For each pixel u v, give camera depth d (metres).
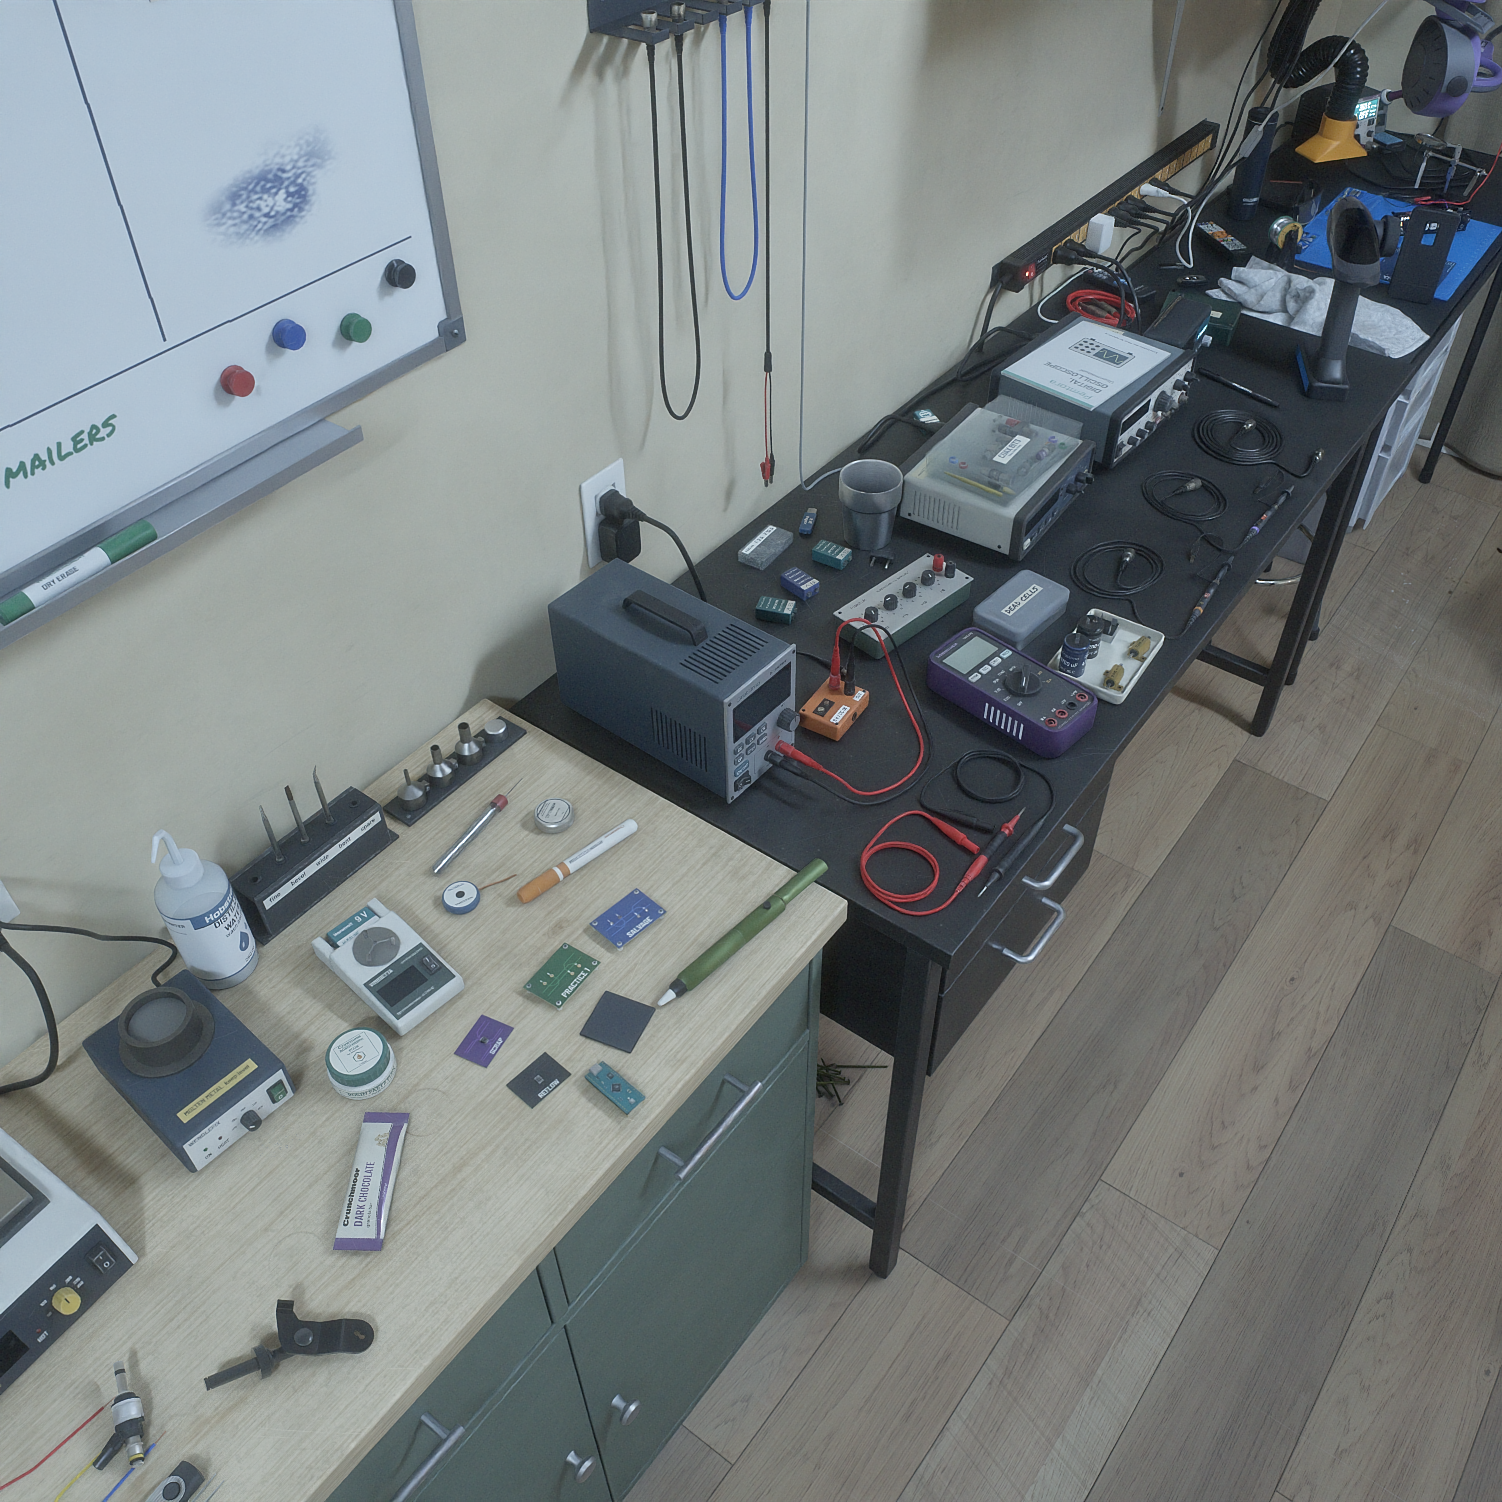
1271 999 2.192
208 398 1.047
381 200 1.099
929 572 1.627
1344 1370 1.761
